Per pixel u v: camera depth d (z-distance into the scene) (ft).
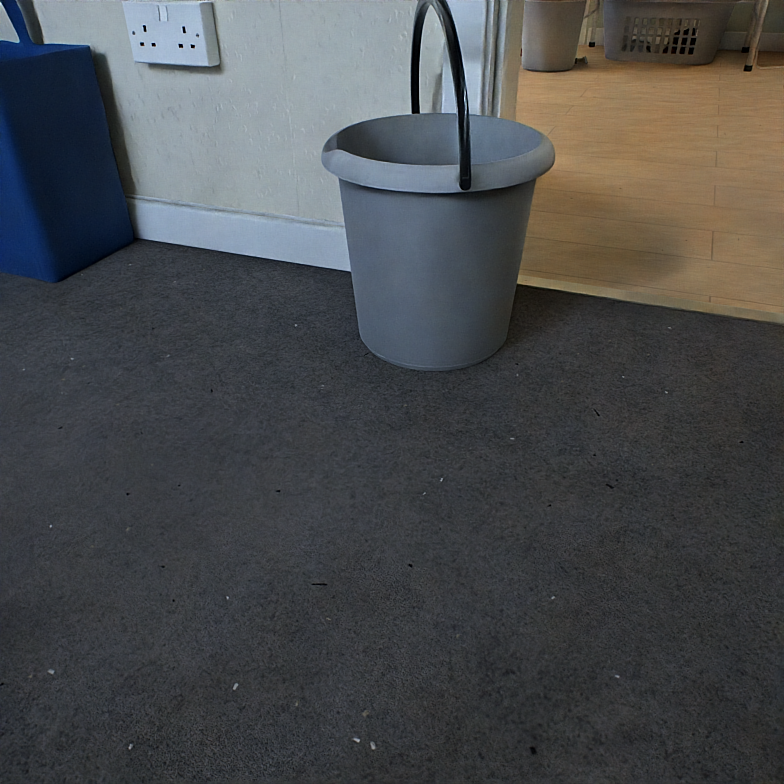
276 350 3.138
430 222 2.516
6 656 1.823
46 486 2.386
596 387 2.842
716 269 3.795
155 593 1.990
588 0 10.798
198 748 1.608
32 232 3.624
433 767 1.563
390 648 1.824
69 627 1.896
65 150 3.643
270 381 2.921
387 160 3.115
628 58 9.656
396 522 2.212
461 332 2.836
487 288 2.752
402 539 2.150
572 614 1.904
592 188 5.008
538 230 4.330
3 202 3.576
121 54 3.720
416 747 1.602
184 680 1.756
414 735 1.626
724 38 10.379
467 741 1.611
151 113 3.848
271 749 1.603
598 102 7.462
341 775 1.551
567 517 2.218
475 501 2.287
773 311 3.373
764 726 1.630
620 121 6.717
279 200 3.829
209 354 3.118
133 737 1.633
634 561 2.060
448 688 1.725
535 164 2.487
